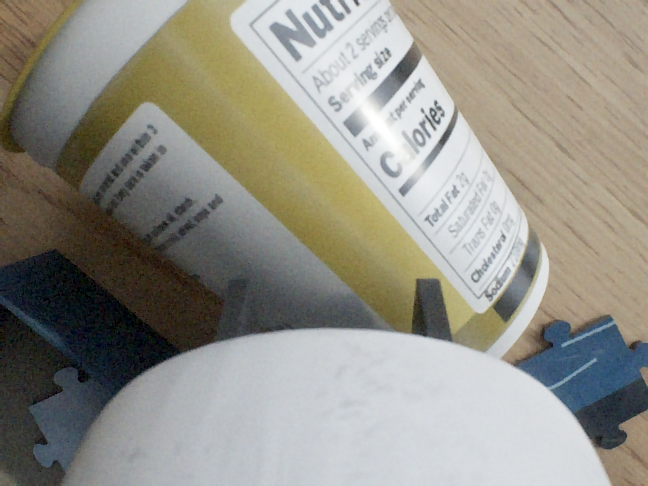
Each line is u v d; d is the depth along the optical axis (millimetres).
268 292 114
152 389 69
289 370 65
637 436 187
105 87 93
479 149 125
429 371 65
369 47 104
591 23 169
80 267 184
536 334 183
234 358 69
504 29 170
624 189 176
